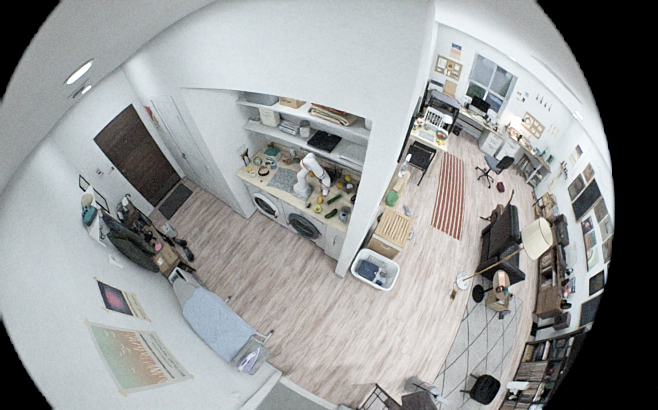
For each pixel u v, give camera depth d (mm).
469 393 1006
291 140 1855
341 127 1372
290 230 2907
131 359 540
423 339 1837
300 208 2007
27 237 275
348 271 2498
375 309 2180
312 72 632
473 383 1190
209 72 916
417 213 2833
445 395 1254
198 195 3463
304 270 2569
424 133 2788
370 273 2328
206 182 3065
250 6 467
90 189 1427
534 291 1543
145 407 327
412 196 3012
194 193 3503
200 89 1409
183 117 1623
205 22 600
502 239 1607
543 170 2285
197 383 783
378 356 1839
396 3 271
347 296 2322
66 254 615
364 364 1810
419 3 233
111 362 401
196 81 1049
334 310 2244
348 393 1615
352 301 2279
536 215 2317
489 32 423
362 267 2382
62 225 719
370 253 2370
